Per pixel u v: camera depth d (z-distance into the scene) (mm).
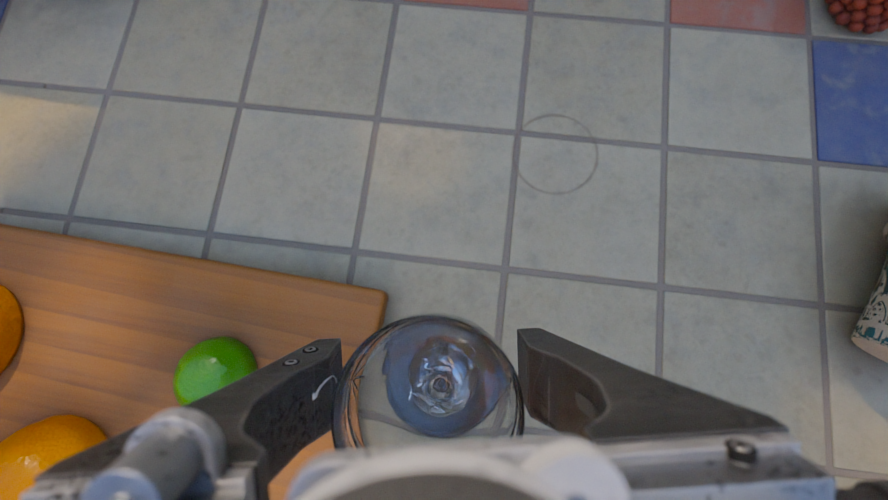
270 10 340
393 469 56
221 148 317
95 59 335
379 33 333
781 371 276
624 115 314
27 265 284
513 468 59
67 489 78
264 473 87
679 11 330
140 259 283
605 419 95
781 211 297
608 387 111
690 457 84
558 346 142
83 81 332
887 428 267
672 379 276
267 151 315
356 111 320
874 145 304
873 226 293
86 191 313
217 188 311
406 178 309
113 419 263
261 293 276
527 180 306
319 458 65
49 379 269
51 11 345
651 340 281
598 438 88
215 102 326
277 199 308
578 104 317
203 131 320
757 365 277
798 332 280
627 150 308
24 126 325
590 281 291
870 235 292
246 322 273
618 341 282
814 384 273
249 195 309
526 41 330
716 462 83
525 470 60
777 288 286
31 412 265
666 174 305
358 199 306
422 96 322
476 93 321
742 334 281
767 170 303
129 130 322
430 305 290
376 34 333
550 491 59
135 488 66
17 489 225
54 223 309
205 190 311
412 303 290
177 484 71
